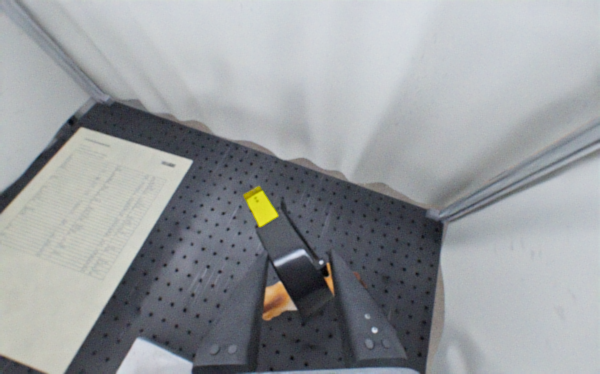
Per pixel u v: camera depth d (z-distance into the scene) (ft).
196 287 1.388
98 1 1.139
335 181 1.727
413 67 0.863
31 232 1.479
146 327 1.293
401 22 0.760
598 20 0.609
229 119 1.638
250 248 1.497
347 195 1.684
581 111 0.838
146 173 1.687
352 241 1.545
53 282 1.366
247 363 0.343
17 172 1.618
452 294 1.358
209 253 1.473
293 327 1.324
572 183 0.881
